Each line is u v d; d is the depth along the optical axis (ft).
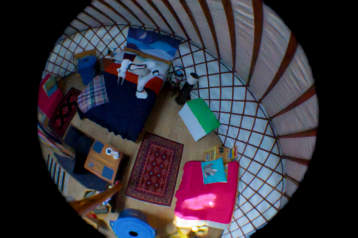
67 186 2.642
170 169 6.533
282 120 2.907
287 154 2.950
